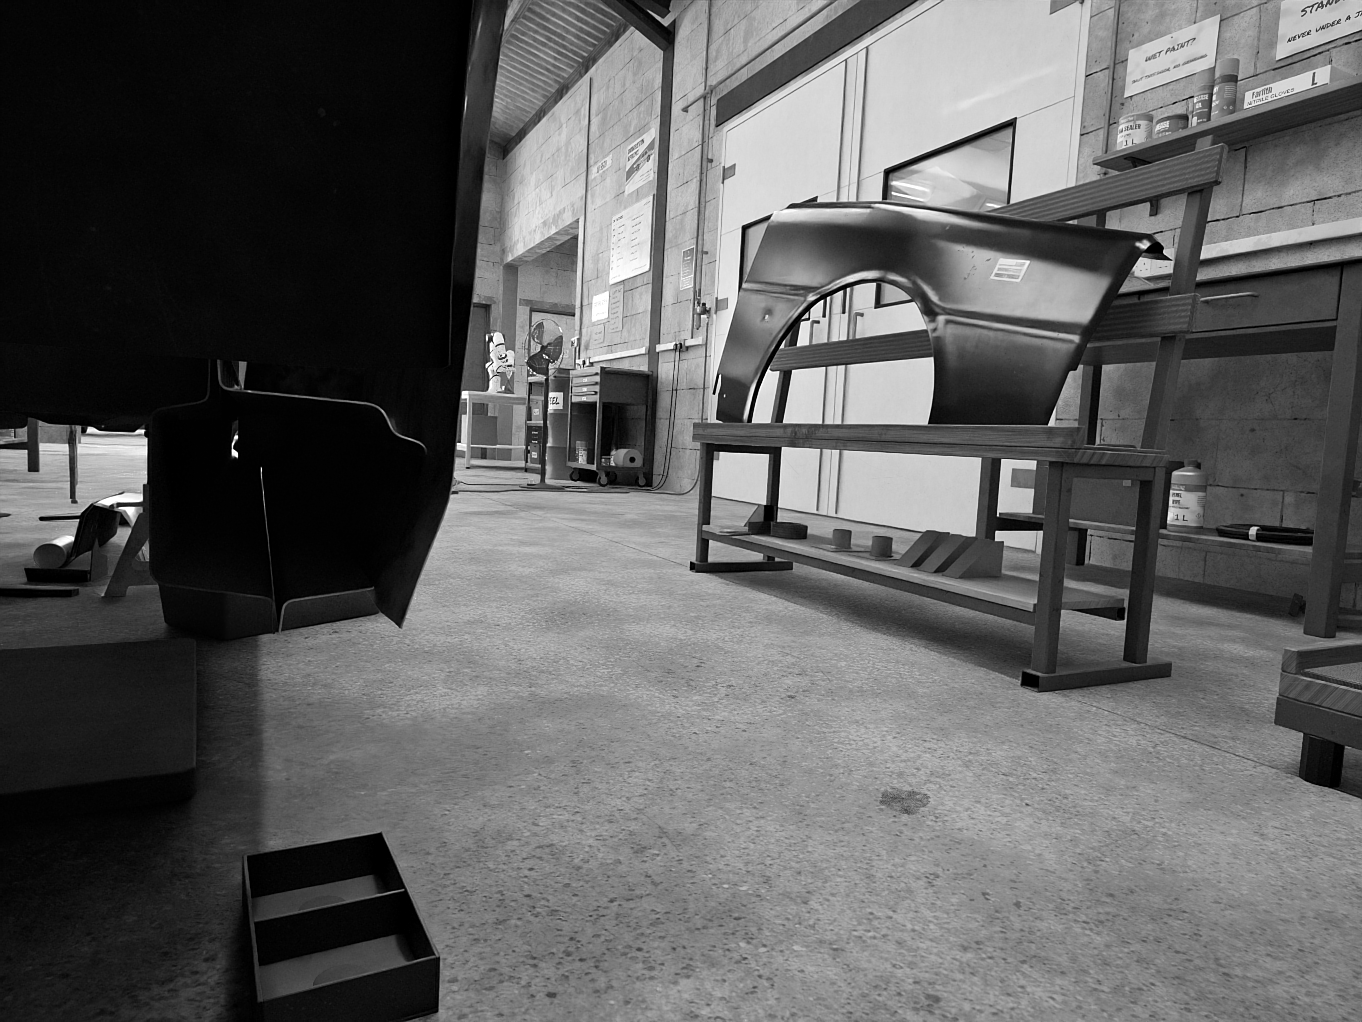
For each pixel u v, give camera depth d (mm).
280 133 412
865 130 4584
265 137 410
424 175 421
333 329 434
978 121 3864
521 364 11617
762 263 2491
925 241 1915
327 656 1431
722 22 6019
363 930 641
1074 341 1513
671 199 6732
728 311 5892
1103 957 678
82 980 587
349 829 825
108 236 391
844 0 4765
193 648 1319
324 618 1654
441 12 396
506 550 2822
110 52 375
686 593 2200
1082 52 3377
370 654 1457
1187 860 853
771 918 709
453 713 1178
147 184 394
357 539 572
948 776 1042
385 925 649
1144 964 671
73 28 367
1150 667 1563
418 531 434
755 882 766
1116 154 3018
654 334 6969
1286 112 2572
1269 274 2165
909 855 832
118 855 754
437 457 446
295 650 1458
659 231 6906
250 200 414
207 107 396
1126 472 1494
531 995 596
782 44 5326
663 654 1562
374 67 409
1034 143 3584
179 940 637
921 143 4195
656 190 6967
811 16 4952
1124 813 959
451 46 401
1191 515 2475
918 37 4223
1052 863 831
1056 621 1445
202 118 397
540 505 4657
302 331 431
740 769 1030
